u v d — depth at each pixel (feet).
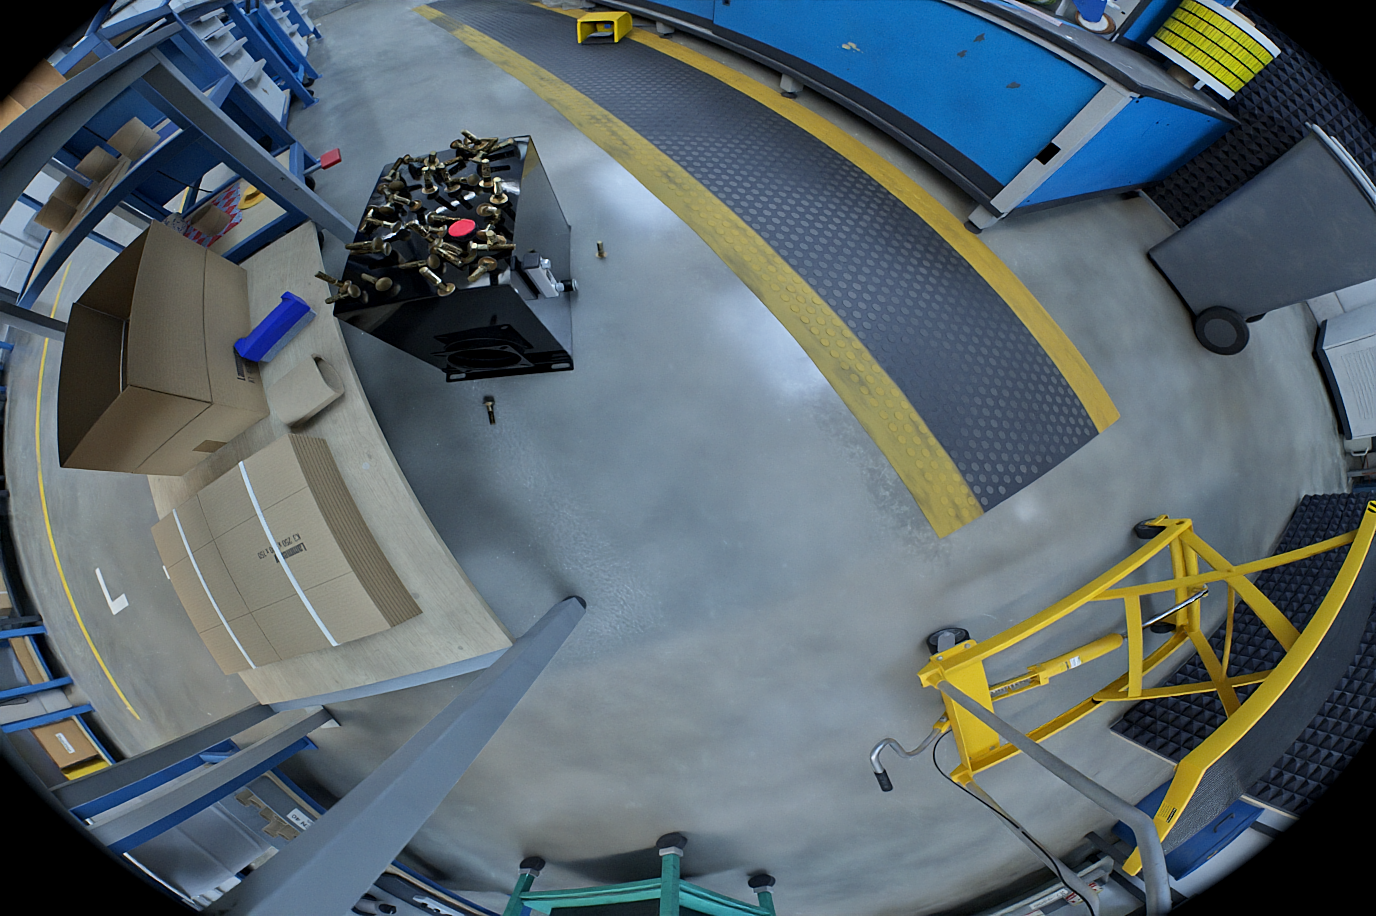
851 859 1.879
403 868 1.412
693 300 2.749
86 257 3.242
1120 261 2.896
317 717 2.051
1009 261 2.843
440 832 1.940
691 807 2.091
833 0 1.630
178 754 0.708
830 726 2.236
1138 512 2.469
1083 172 1.939
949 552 2.453
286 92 2.902
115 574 2.314
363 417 1.846
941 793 2.045
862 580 2.430
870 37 1.832
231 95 1.553
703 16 2.752
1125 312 2.785
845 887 1.744
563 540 2.482
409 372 2.672
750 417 2.610
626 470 2.556
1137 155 1.757
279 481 1.529
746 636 2.373
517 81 3.326
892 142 3.090
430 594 1.700
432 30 3.944
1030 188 2.058
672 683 2.315
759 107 3.147
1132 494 2.496
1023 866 1.561
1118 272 2.868
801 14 1.976
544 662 1.514
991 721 1.262
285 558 1.467
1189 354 2.726
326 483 1.656
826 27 1.982
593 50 3.448
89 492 2.476
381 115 3.291
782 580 2.436
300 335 1.932
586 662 2.341
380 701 2.241
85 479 2.502
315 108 3.468
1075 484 2.520
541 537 2.485
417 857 1.803
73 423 1.063
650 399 2.631
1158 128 1.273
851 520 2.498
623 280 2.778
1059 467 2.544
